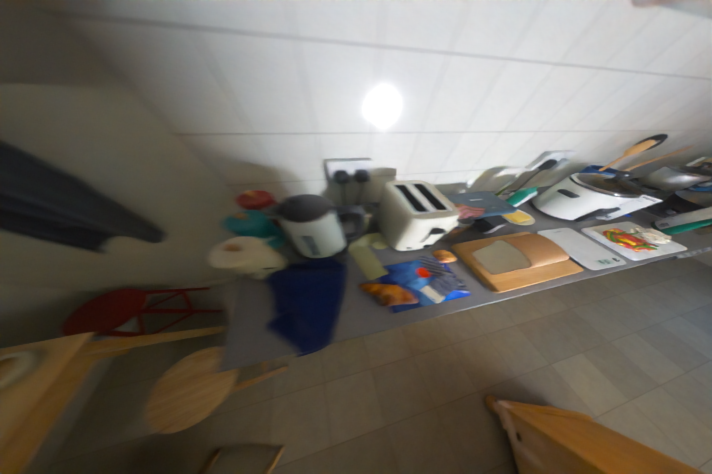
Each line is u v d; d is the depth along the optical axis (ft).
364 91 1.043
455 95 1.175
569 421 2.230
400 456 2.342
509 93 1.240
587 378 3.068
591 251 1.654
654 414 2.768
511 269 1.206
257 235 1.264
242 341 1.023
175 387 1.813
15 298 2.253
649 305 4.170
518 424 2.166
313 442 2.393
